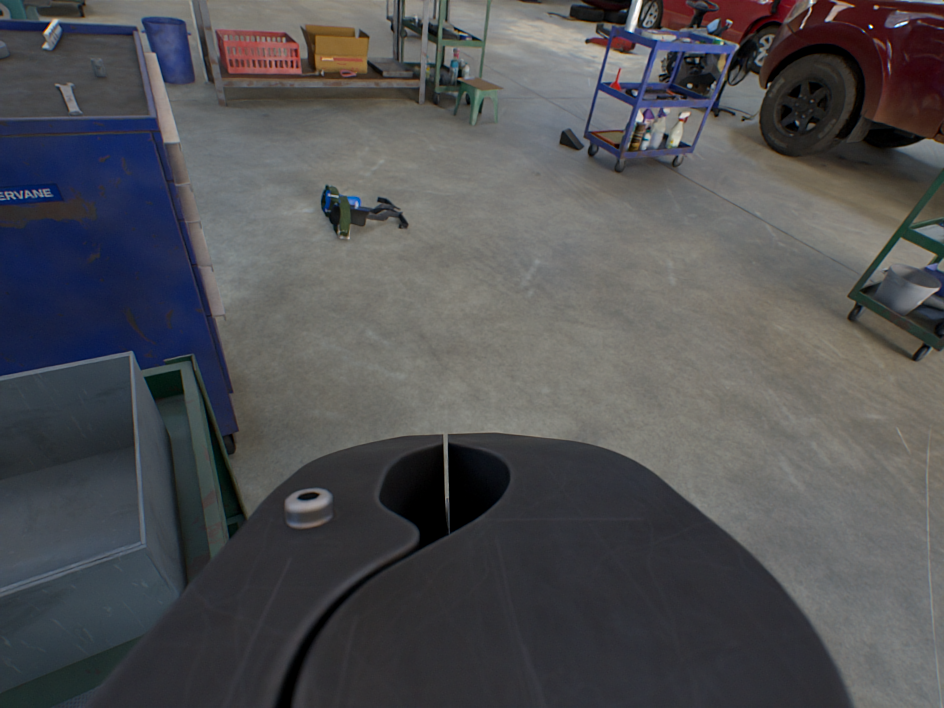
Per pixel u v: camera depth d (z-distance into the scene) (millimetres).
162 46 3537
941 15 3333
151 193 868
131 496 468
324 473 83
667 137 3834
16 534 429
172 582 368
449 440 118
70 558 420
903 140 4835
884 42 3599
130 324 998
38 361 959
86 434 475
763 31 7235
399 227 2484
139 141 813
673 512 66
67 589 318
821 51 4267
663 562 54
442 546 58
